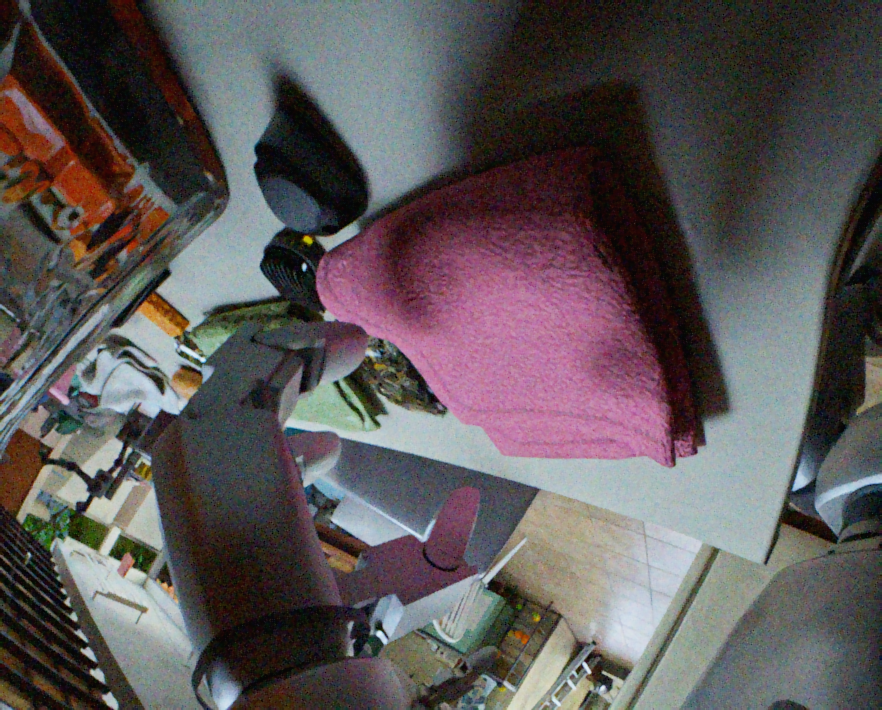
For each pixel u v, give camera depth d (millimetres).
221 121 122
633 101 73
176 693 4265
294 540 106
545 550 2959
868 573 216
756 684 249
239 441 103
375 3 82
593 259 106
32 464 4873
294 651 105
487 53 78
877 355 399
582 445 222
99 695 3595
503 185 93
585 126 81
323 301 168
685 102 70
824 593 239
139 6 112
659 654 1321
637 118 75
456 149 100
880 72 61
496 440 264
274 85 104
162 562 7737
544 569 3335
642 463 233
